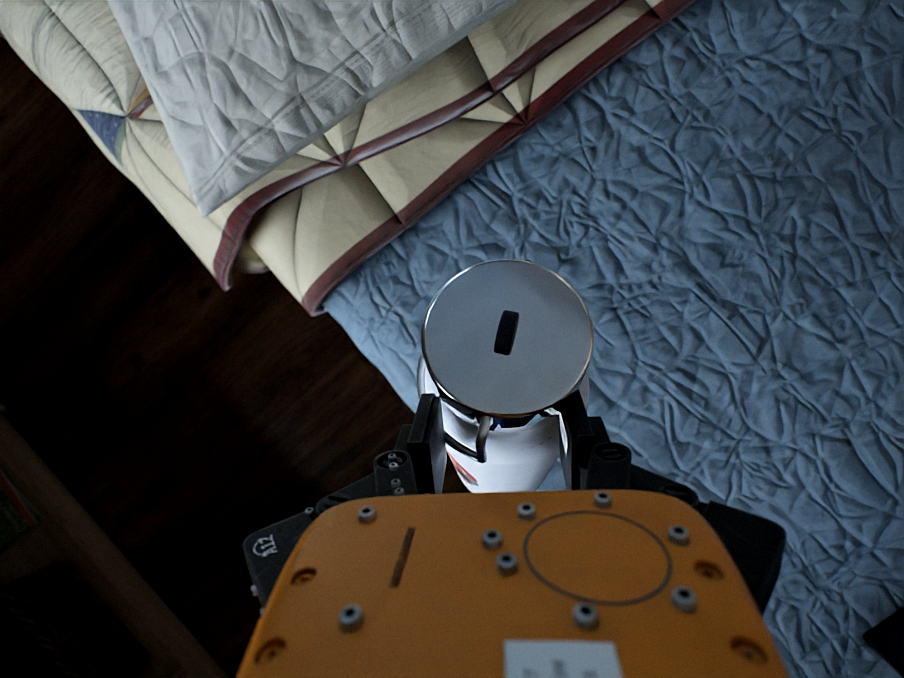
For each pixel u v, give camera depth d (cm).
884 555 50.1
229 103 35.7
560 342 18.0
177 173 46.1
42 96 119.5
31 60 52.4
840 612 51.1
